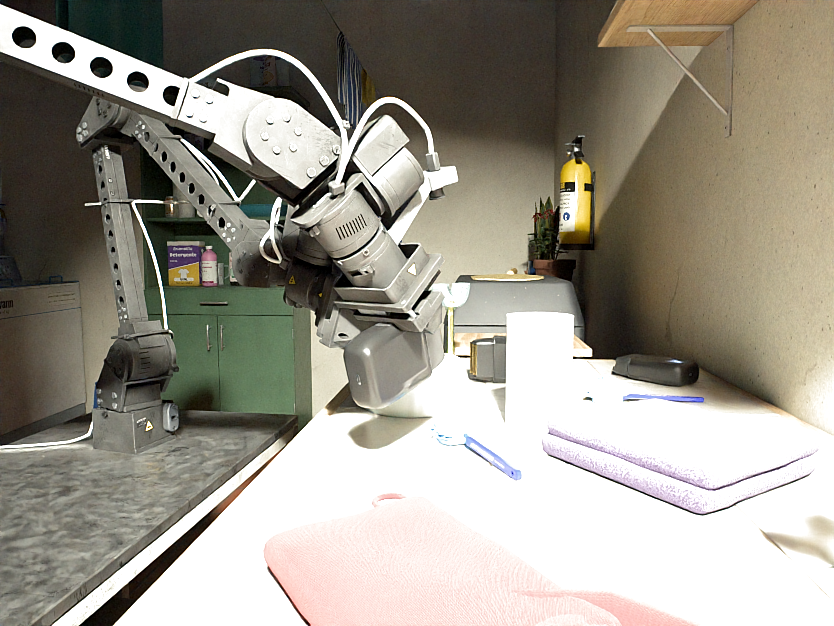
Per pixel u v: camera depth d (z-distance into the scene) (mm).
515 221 3308
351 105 2415
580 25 2446
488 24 3220
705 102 1112
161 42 2464
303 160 510
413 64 3273
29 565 610
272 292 3108
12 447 980
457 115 3280
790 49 801
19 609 532
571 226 2134
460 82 3262
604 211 1999
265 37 3326
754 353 913
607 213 1954
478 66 3246
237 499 521
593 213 2159
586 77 2320
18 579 583
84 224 3517
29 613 527
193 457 952
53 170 3502
